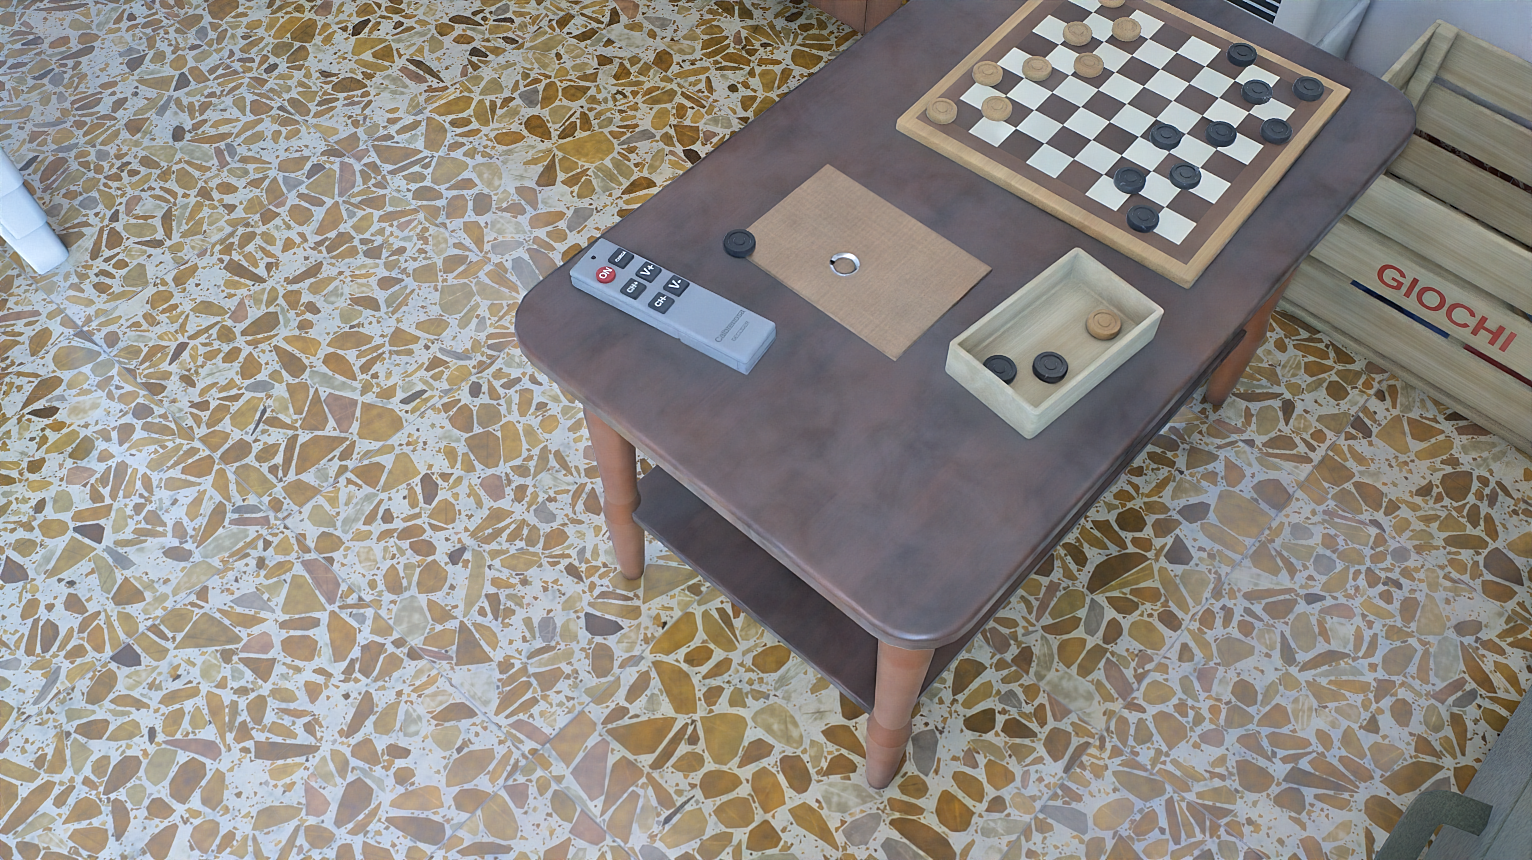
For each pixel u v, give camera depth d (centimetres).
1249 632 142.6
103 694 137.7
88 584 144.8
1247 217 115.6
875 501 99.9
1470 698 138.5
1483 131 165.8
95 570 145.8
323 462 153.8
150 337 163.9
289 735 135.4
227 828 130.0
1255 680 139.5
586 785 132.7
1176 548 148.3
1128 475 153.6
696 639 141.7
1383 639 142.2
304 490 151.7
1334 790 132.9
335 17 197.8
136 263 170.6
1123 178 116.4
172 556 146.8
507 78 190.6
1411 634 142.6
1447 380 156.9
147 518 149.5
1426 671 140.2
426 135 184.0
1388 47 174.6
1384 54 175.6
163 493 151.4
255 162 180.9
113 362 161.7
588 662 140.1
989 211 116.6
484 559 146.9
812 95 124.8
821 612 127.6
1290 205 117.3
